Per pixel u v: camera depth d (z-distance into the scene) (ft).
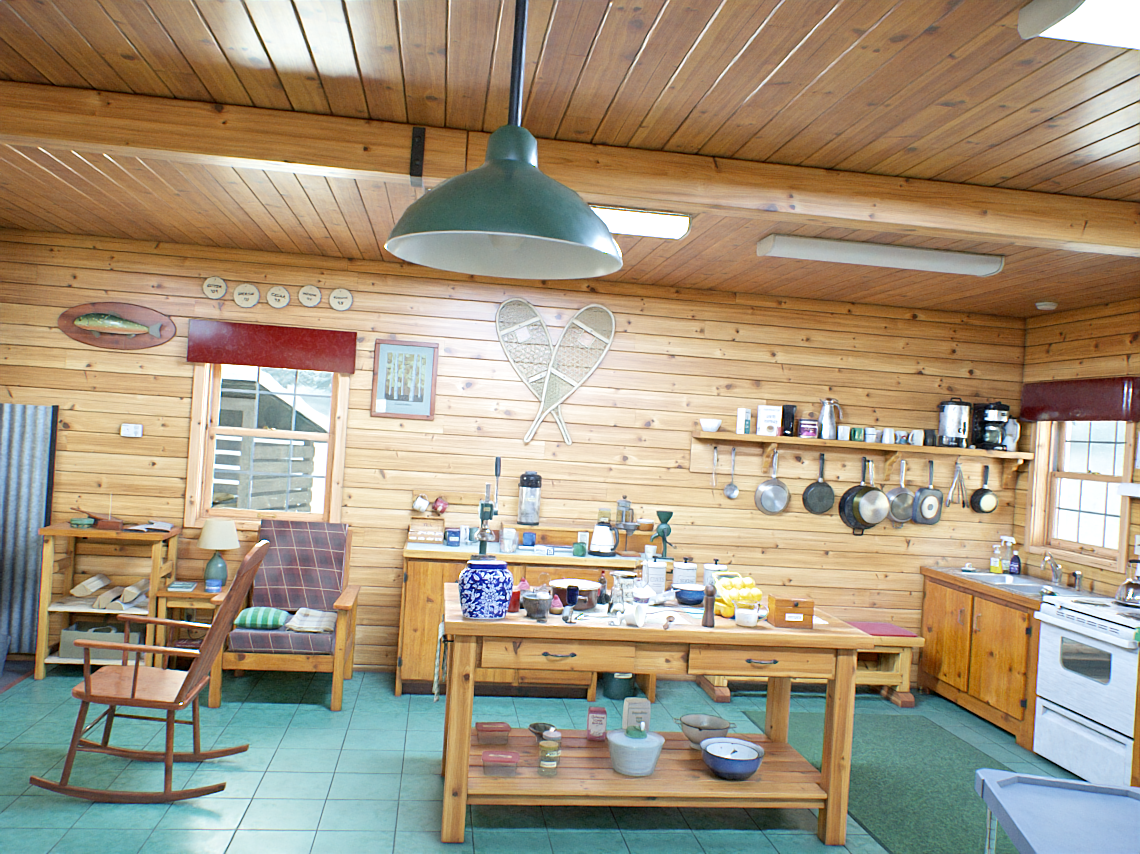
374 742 15.841
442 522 20.059
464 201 4.047
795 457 21.442
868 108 9.291
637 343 21.001
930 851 12.907
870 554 21.770
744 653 12.719
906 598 21.894
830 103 9.224
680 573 14.915
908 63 8.156
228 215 16.463
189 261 19.702
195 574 19.755
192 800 13.026
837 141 10.351
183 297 19.692
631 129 10.403
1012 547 22.209
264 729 16.126
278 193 14.571
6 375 19.234
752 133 10.271
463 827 12.251
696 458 21.130
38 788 13.085
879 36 7.664
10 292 19.235
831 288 19.881
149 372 19.607
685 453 21.164
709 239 15.834
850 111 9.406
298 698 18.004
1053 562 19.727
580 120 10.215
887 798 14.777
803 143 10.495
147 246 19.531
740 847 12.677
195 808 12.773
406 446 20.328
